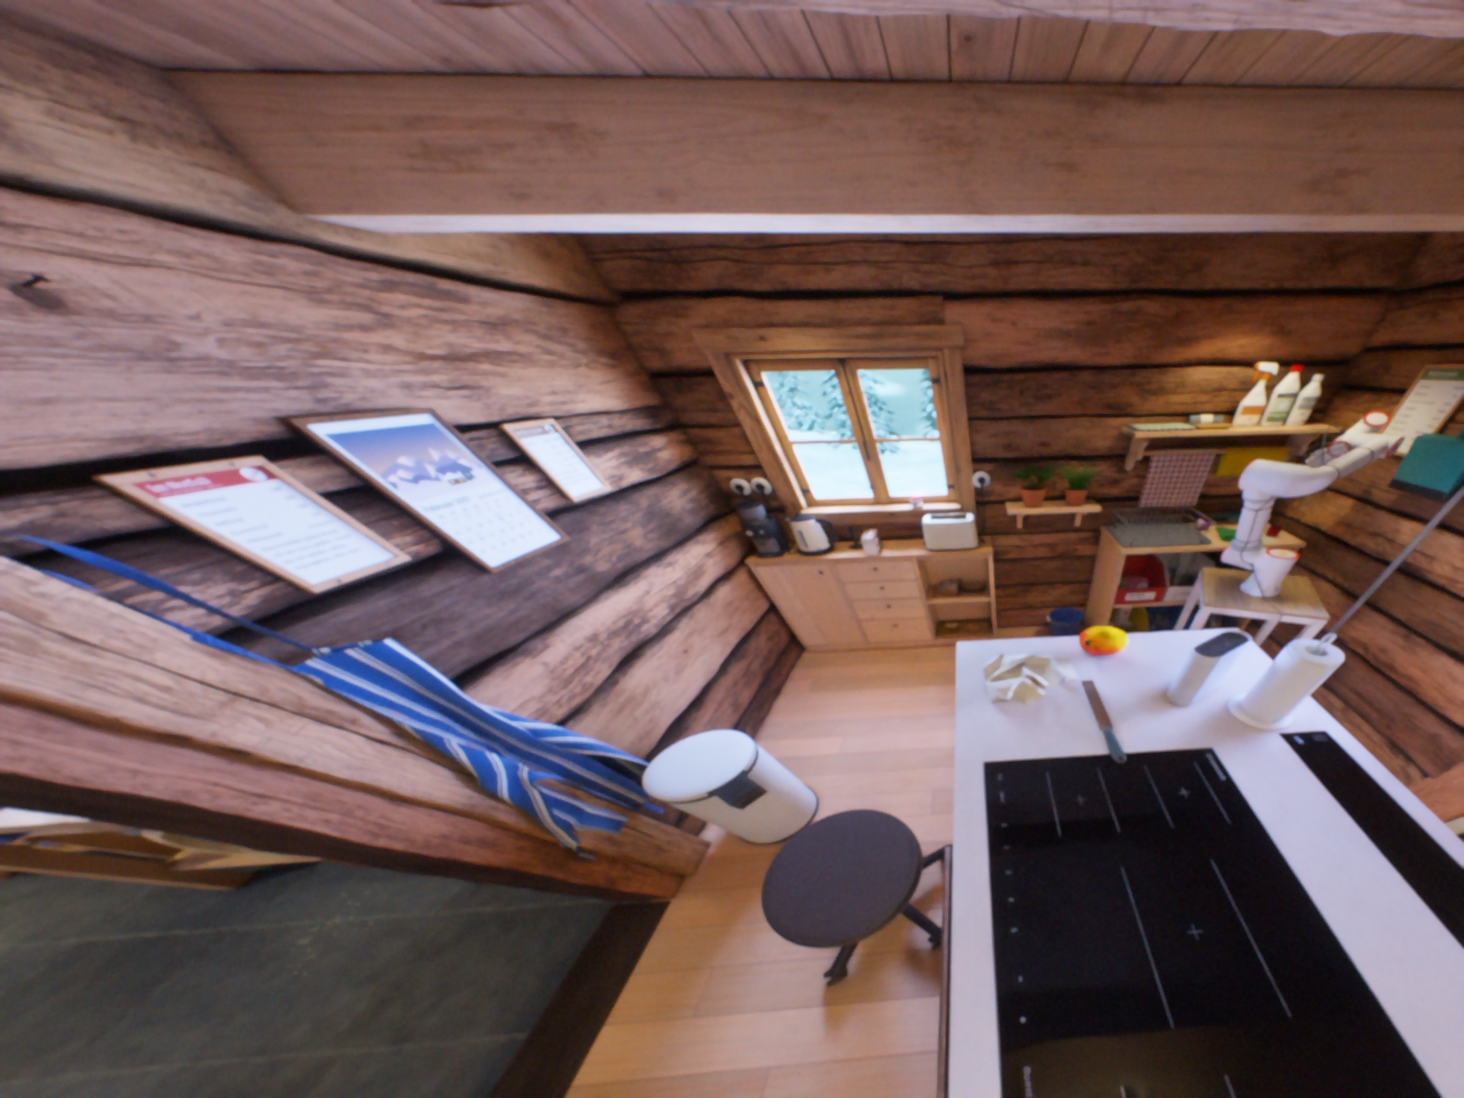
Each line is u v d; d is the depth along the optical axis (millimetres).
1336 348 1616
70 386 536
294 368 717
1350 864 692
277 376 699
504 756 952
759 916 1347
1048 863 701
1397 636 1590
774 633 2260
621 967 1234
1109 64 634
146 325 591
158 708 546
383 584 827
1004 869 692
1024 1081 487
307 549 705
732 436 1721
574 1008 1156
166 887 1450
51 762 497
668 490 1571
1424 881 668
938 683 2324
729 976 1215
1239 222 850
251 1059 1083
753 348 1473
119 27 538
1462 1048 506
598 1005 1161
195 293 632
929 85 666
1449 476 1313
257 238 747
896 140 707
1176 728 955
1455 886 661
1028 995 554
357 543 762
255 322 684
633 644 1364
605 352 1354
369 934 1320
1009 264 1356
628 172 715
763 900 983
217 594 625
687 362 1509
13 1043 1114
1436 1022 526
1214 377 1666
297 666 658
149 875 1292
